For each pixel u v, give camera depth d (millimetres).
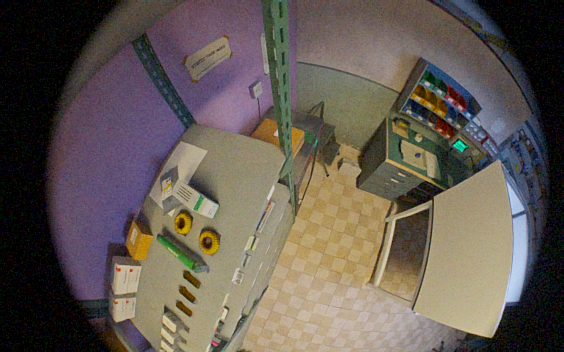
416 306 557
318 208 1800
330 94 1410
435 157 1124
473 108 562
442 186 1007
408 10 357
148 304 198
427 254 744
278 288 1408
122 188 254
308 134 902
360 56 908
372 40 731
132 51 120
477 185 458
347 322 1197
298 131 801
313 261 1545
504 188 238
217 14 281
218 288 264
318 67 1166
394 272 1431
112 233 210
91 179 132
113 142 191
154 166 378
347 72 1104
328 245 1619
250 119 927
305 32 864
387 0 368
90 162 123
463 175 1060
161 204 342
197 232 318
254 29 508
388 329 1071
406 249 1543
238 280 519
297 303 1332
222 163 398
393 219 1509
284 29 130
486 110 505
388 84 1019
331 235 1666
